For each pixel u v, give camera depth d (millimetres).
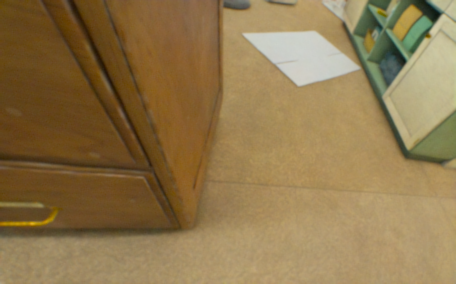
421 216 1091
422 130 1169
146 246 606
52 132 249
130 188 369
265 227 763
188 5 354
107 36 180
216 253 659
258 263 685
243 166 880
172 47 306
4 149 262
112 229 601
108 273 545
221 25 669
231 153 897
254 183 852
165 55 285
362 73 1907
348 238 860
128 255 580
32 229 542
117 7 168
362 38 2209
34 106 218
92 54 188
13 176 306
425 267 913
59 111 227
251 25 1669
